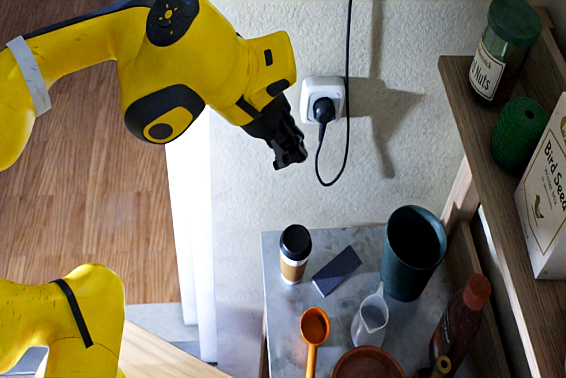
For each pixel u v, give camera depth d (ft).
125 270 7.111
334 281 3.897
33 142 8.096
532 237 2.423
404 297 3.799
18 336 2.545
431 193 4.308
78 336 2.697
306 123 3.604
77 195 7.660
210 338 6.177
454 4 3.188
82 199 7.631
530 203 2.452
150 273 7.113
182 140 4.741
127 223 7.479
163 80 2.279
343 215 4.385
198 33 2.171
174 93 2.297
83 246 7.250
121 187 7.778
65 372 2.600
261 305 5.151
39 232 7.314
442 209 4.455
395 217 3.754
